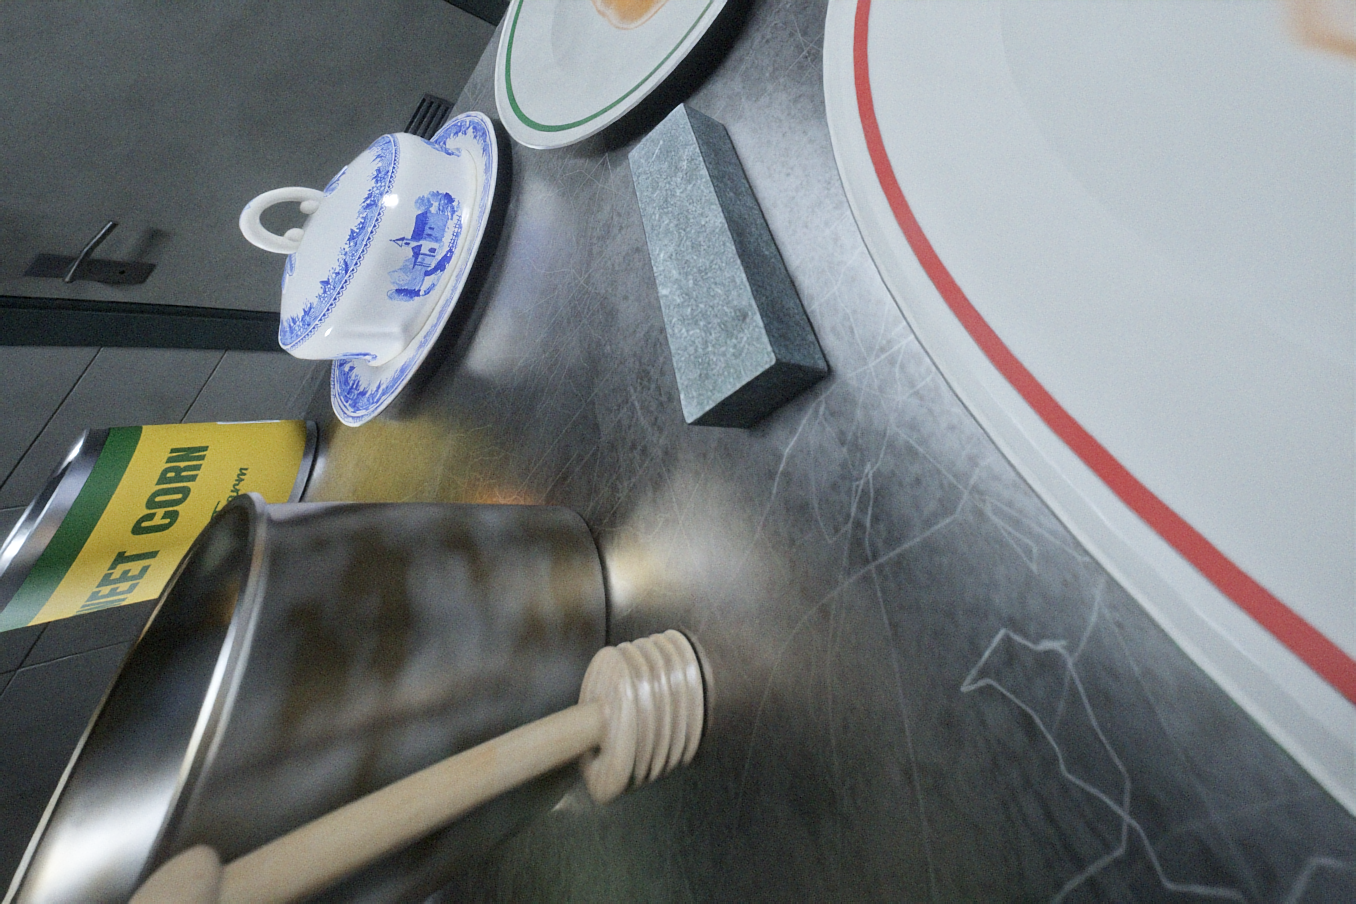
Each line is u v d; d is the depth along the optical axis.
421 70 1.501
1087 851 0.103
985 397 0.114
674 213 0.192
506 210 0.339
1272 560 0.090
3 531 1.241
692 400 0.155
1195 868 0.096
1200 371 0.104
